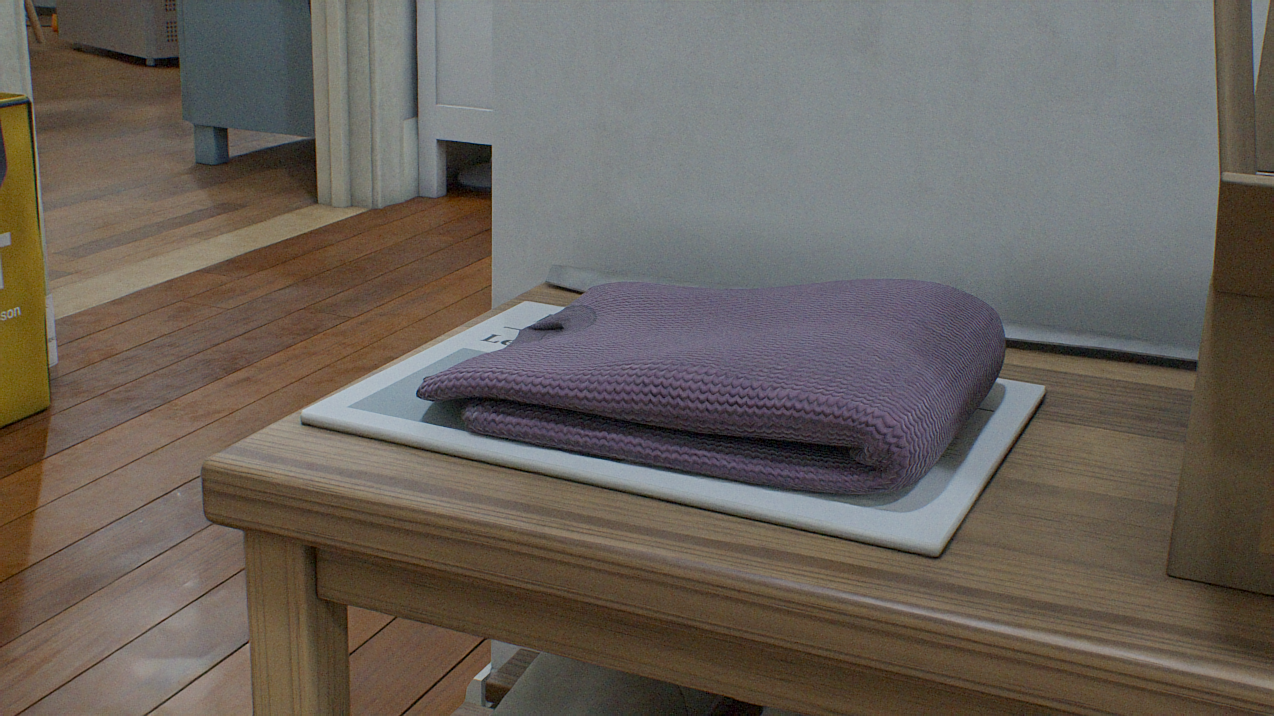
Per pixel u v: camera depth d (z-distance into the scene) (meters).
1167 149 0.805
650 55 0.902
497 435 0.644
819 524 0.579
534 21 0.924
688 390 0.603
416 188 3.241
